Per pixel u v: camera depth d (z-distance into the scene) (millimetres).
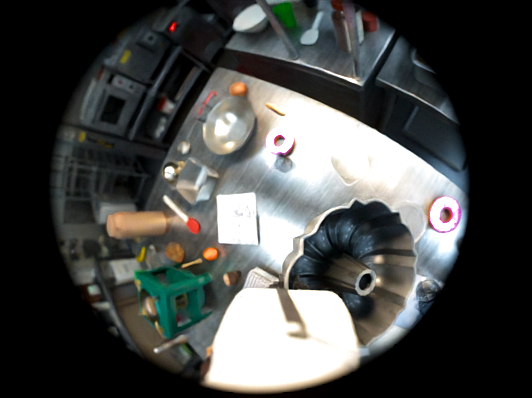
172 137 2433
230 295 692
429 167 401
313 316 105
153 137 2368
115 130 1701
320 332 73
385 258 308
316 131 584
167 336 524
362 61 477
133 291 2067
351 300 306
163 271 774
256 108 712
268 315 108
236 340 76
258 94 714
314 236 319
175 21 1387
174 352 1604
